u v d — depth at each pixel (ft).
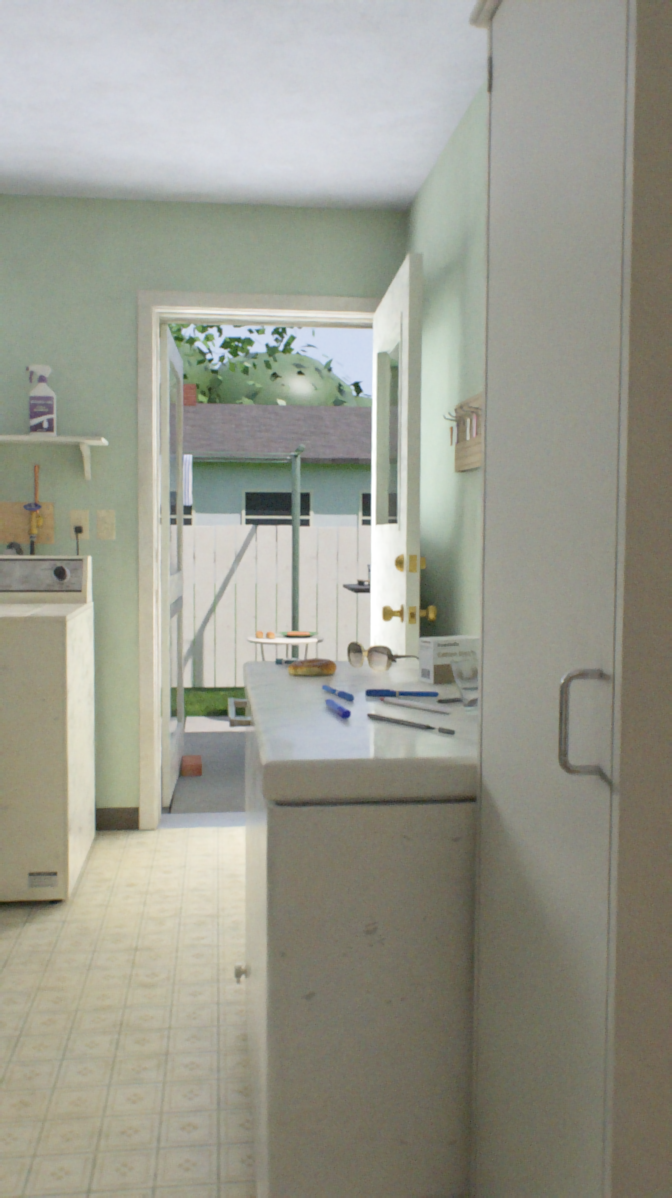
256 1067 5.622
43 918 9.893
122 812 12.818
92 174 11.575
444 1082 4.579
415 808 4.492
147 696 12.743
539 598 3.585
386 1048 4.539
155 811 12.878
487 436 4.274
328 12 7.942
